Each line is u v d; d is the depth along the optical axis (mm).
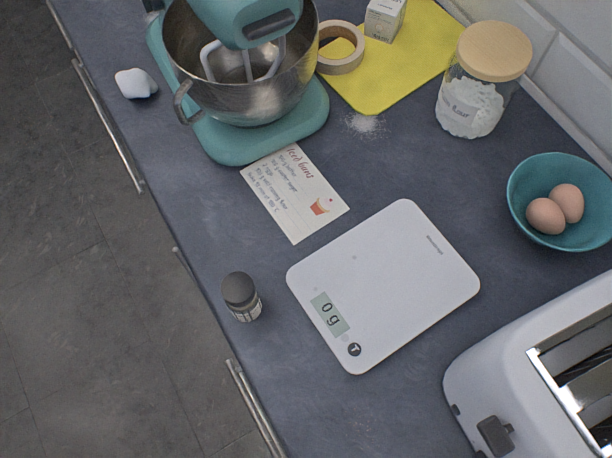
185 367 1551
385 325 654
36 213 1790
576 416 442
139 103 839
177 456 1448
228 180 772
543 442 440
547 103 798
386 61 853
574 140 782
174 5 687
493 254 709
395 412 627
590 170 698
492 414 498
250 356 661
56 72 2057
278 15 547
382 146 789
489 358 482
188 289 1655
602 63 679
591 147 762
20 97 2009
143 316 1622
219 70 794
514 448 460
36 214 1788
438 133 795
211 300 694
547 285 688
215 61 791
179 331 1598
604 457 428
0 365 1571
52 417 1503
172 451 1454
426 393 635
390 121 808
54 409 1512
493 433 464
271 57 799
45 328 1616
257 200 756
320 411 630
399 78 837
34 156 1891
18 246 1739
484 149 780
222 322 681
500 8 791
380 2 827
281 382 646
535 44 763
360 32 849
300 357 658
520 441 466
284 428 623
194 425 1481
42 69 2066
